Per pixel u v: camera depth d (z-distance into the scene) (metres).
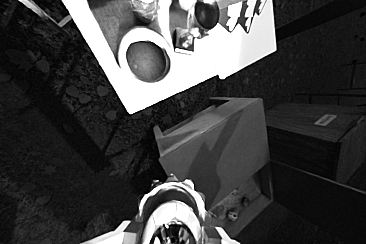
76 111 0.862
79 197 0.995
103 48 0.260
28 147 0.805
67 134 0.869
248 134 0.745
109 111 0.925
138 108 0.315
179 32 0.292
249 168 0.828
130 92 0.299
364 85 2.851
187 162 0.610
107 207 1.105
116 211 1.148
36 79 0.749
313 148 1.047
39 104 0.778
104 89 0.880
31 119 0.780
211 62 0.367
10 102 0.728
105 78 0.885
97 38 0.253
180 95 1.118
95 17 0.245
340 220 0.718
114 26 0.259
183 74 0.342
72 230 1.031
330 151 0.944
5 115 0.732
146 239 0.069
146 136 1.077
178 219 0.073
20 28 0.681
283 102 1.792
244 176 0.826
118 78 0.283
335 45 1.953
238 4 0.339
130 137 1.047
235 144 0.719
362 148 1.102
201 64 0.356
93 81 0.861
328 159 0.982
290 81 1.743
